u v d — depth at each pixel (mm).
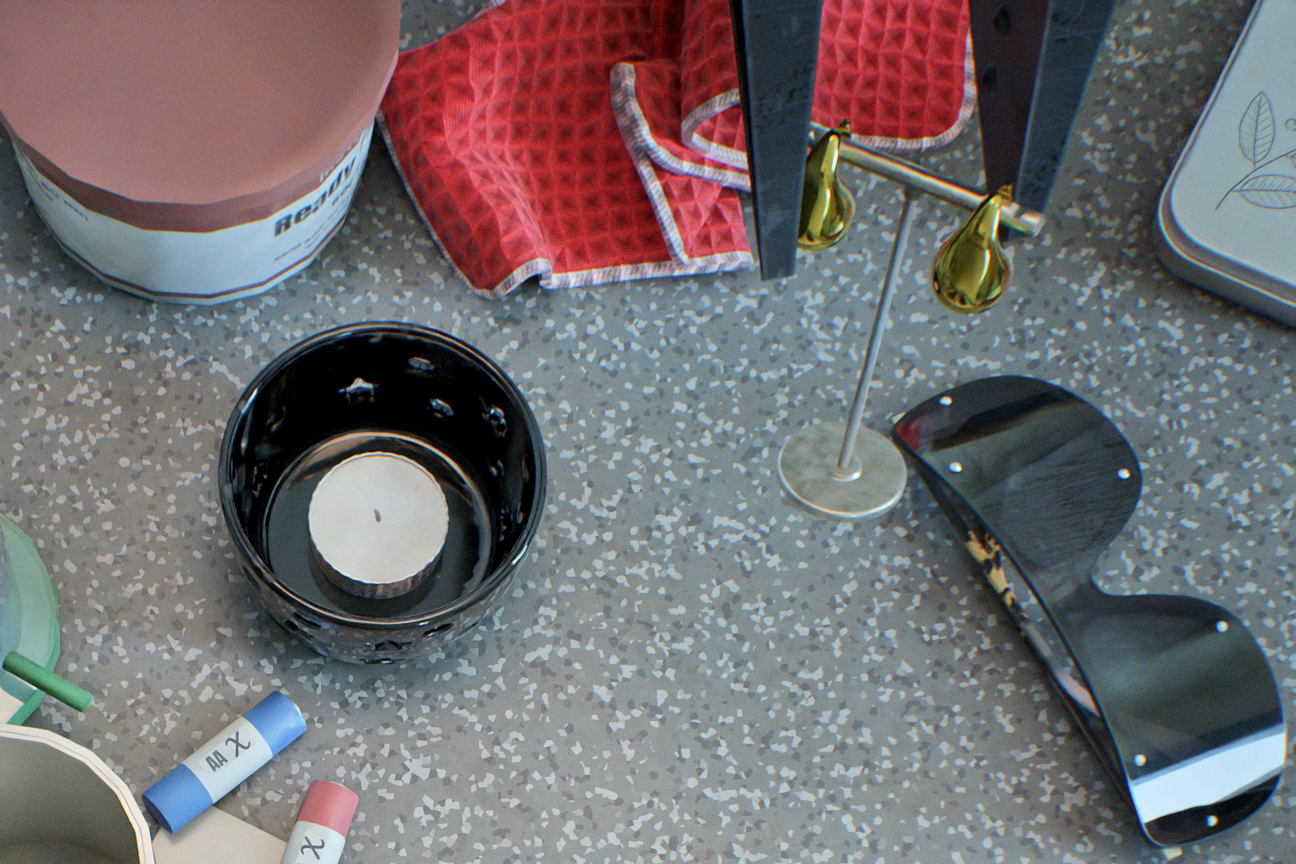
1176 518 881
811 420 888
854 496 717
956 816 861
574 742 866
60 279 897
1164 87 911
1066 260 899
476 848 859
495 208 873
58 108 818
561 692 869
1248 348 893
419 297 896
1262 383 890
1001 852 859
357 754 865
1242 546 879
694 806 861
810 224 654
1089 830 860
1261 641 873
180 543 879
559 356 892
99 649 871
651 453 885
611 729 866
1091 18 615
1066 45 619
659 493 882
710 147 881
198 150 815
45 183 845
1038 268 898
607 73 893
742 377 891
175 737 866
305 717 867
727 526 880
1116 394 890
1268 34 889
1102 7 614
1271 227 876
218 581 876
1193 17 916
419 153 879
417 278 897
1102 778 864
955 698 869
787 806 862
